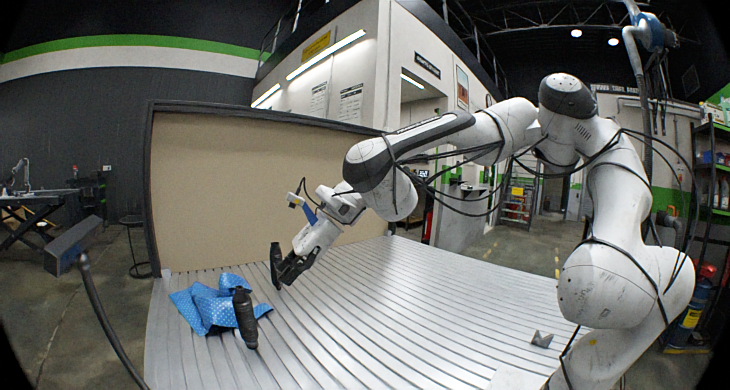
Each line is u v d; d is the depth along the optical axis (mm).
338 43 1712
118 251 1571
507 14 4099
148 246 549
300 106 2329
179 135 638
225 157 783
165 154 608
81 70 1223
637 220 120
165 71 2651
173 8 2300
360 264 1019
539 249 2915
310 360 413
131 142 2438
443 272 936
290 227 1023
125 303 913
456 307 654
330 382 352
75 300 529
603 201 186
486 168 3523
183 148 657
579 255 165
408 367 415
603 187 192
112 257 1394
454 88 2368
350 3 1668
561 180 6989
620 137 180
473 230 3368
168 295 507
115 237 1864
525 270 2233
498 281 813
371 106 1524
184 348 328
